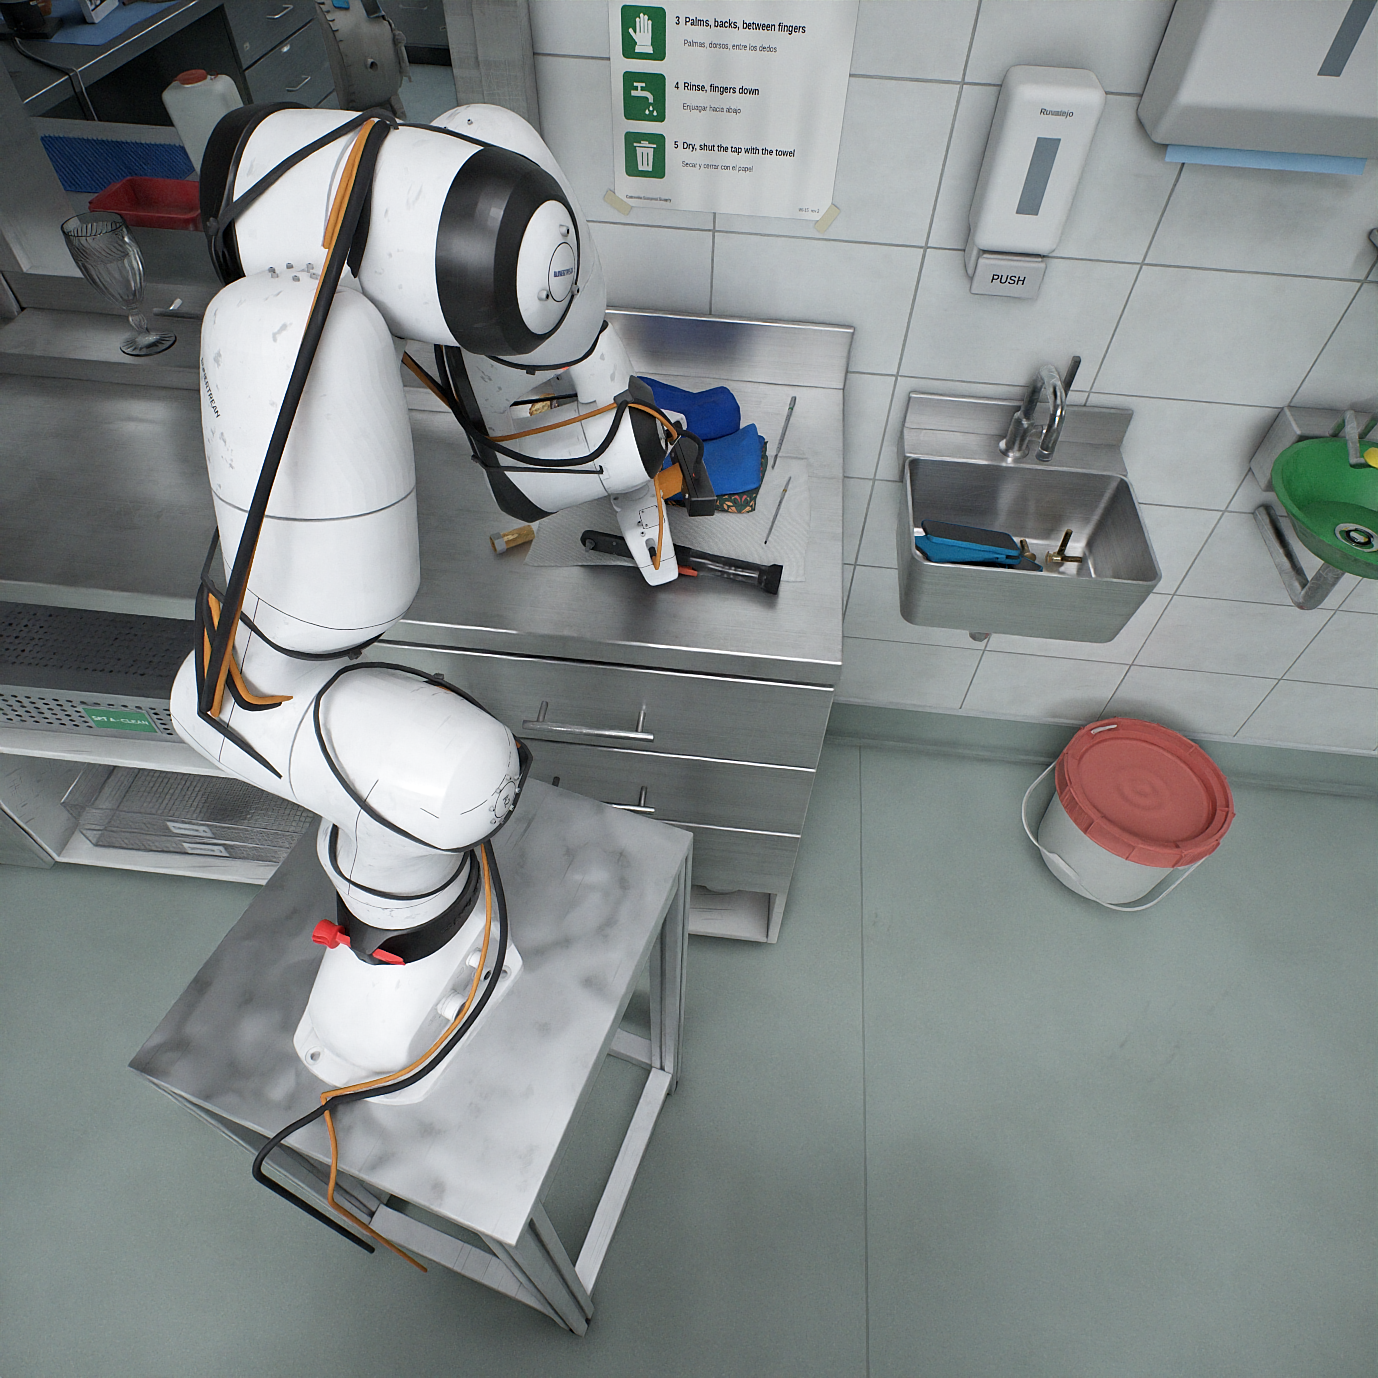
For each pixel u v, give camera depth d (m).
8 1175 1.497
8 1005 1.676
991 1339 1.392
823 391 1.424
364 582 0.514
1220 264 1.240
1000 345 1.362
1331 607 1.678
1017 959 1.792
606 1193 1.383
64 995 1.691
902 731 2.092
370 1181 0.756
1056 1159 1.559
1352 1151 1.581
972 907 1.862
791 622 1.093
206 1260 1.429
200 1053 0.811
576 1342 1.375
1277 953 1.816
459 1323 1.386
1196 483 1.508
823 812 2.000
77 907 1.805
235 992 0.848
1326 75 0.958
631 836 0.968
